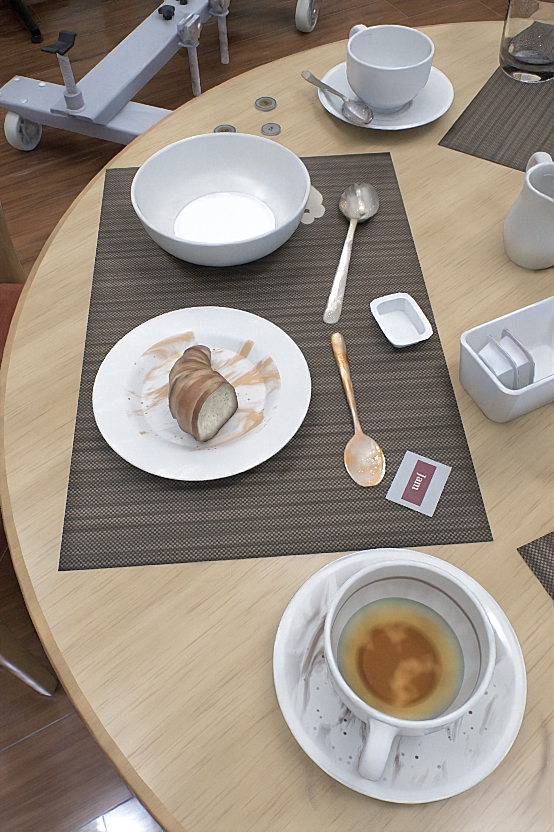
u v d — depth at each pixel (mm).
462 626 409
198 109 792
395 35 759
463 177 710
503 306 607
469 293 617
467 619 402
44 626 455
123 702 426
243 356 571
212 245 573
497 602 457
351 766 386
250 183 678
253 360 566
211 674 435
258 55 2240
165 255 653
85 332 601
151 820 1020
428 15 2364
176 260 648
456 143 742
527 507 496
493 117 768
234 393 522
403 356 576
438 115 738
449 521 490
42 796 1041
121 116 1794
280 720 418
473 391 538
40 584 471
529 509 495
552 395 529
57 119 1821
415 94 737
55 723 1100
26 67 2233
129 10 2435
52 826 1018
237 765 405
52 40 2328
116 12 2429
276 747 410
